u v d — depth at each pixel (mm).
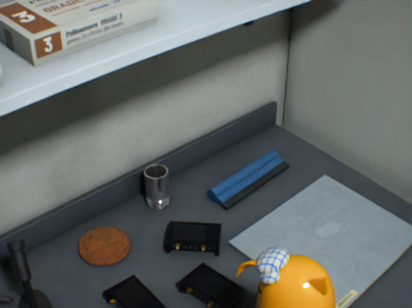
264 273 722
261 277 726
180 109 1191
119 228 1119
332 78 1263
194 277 985
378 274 997
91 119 1045
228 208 1158
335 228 1099
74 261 1046
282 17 1271
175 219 1140
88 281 1006
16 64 700
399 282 989
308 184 1223
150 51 744
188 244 1056
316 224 1110
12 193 997
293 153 1315
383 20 1087
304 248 1058
